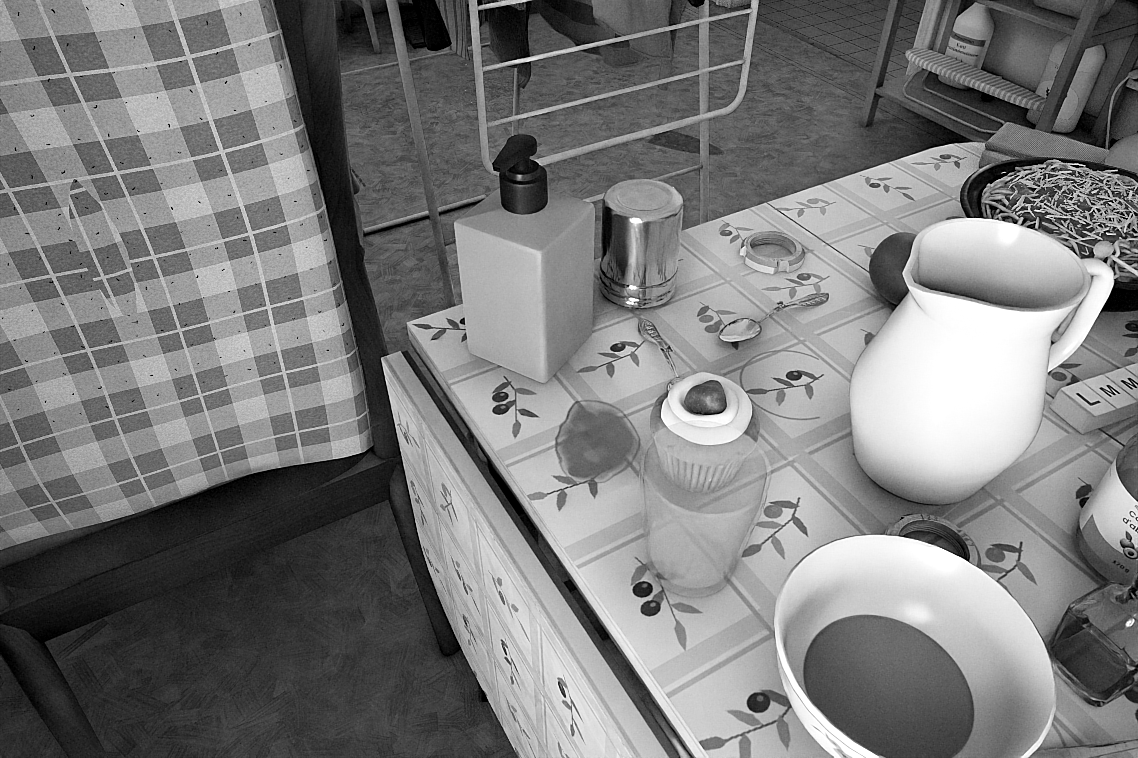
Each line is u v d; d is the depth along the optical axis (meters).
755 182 2.401
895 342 0.514
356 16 3.432
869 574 0.476
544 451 0.600
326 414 0.785
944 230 0.511
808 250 0.793
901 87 2.578
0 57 0.520
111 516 0.750
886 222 0.831
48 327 0.628
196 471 0.772
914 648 0.464
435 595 1.241
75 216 0.594
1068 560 0.529
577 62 3.065
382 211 2.285
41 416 0.664
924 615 0.473
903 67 3.025
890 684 0.449
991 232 0.513
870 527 0.549
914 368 0.501
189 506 1.017
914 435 0.512
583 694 0.511
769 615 0.500
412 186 2.387
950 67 2.387
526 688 0.663
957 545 0.532
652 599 0.509
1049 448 0.602
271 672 1.278
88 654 1.300
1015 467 0.588
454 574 0.776
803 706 0.397
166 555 1.019
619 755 0.487
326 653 1.301
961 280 0.535
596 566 0.527
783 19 3.396
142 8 0.543
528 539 0.577
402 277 2.053
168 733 1.207
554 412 0.630
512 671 0.690
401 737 1.202
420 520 0.843
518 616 0.596
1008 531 0.547
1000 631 0.439
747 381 0.656
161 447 0.737
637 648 0.484
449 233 2.202
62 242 0.599
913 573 0.469
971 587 0.451
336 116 0.776
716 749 0.441
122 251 0.624
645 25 1.291
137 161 0.593
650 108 2.771
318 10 0.674
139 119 0.578
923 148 2.555
